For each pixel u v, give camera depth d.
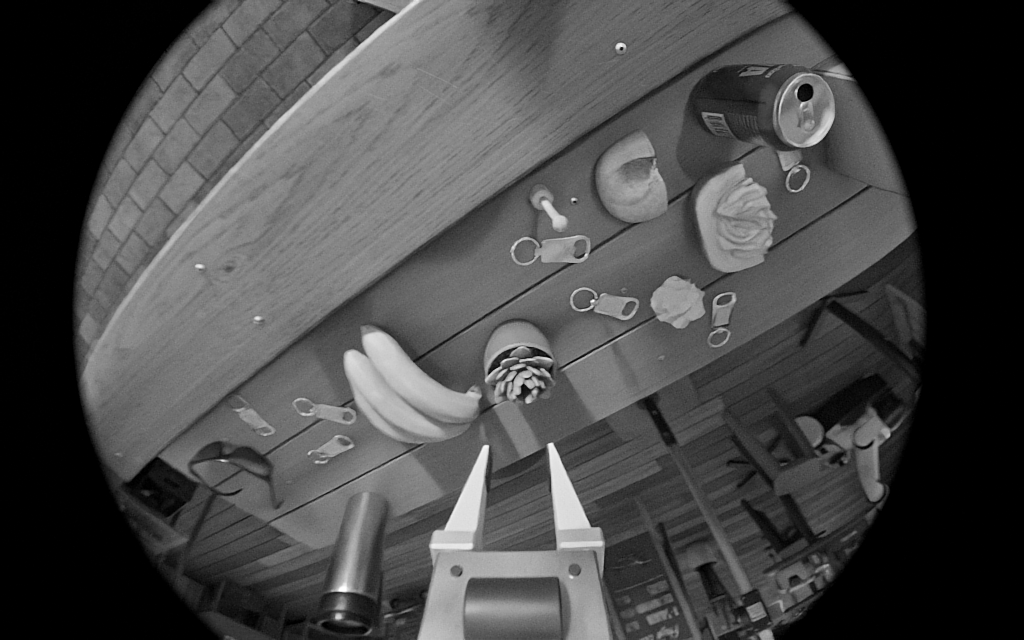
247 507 0.627
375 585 0.504
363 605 0.467
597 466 2.171
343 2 0.960
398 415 0.405
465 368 0.488
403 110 0.283
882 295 1.678
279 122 0.279
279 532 2.359
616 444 2.076
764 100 0.240
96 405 0.418
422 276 0.414
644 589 2.057
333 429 0.530
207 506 1.873
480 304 0.438
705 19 0.258
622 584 2.134
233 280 0.345
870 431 1.831
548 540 2.609
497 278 0.422
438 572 0.165
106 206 1.167
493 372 0.400
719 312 0.468
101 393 0.407
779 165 0.373
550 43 0.265
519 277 0.424
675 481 2.341
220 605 2.909
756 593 0.988
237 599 2.742
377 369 0.401
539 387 0.397
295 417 0.513
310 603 3.058
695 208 0.370
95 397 0.410
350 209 0.321
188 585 2.756
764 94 0.239
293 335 0.384
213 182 1.190
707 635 4.439
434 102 0.282
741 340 0.500
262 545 2.453
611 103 0.291
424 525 2.381
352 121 0.284
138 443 0.459
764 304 0.471
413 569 2.725
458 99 0.282
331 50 1.027
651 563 2.117
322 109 0.277
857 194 0.397
